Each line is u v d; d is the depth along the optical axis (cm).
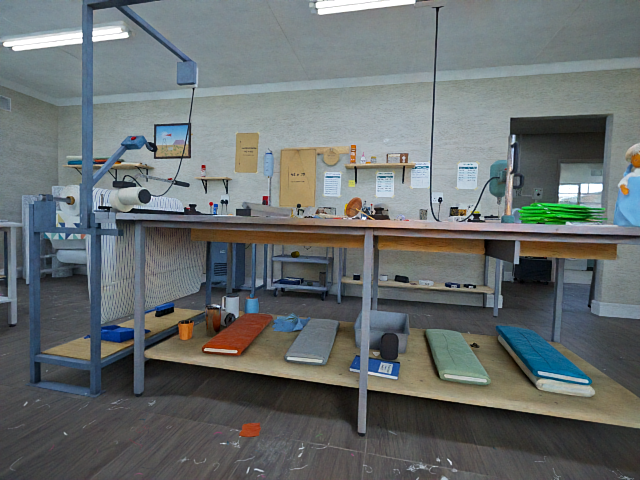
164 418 132.4
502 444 122.8
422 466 109.8
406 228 119.0
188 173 420.3
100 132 449.3
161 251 192.3
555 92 323.7
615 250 134.5
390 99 360.0
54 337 217.4
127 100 436.6
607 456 118.0
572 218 140.4
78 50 321.6
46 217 150.8
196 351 154.6
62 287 372.5
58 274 434.0
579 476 107.9
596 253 136.0
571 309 343.1
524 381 134.3
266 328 191.7
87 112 141.9
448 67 332.3
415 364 147.6
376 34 279.2
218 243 372.4
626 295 316.0
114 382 160.2
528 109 329.6
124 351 163.7
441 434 127.7
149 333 188.3
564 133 514.4
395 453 116.1
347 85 369.2
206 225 137.6
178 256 208.4
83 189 143.4
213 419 132.7
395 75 351.8
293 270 392.4
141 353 148.0
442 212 351.7
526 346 147.6
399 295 363.4
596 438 128.2
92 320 146.4
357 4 237.2
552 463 113.6
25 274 415.0
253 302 213.3
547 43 284.0
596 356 213.9
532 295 411.9
